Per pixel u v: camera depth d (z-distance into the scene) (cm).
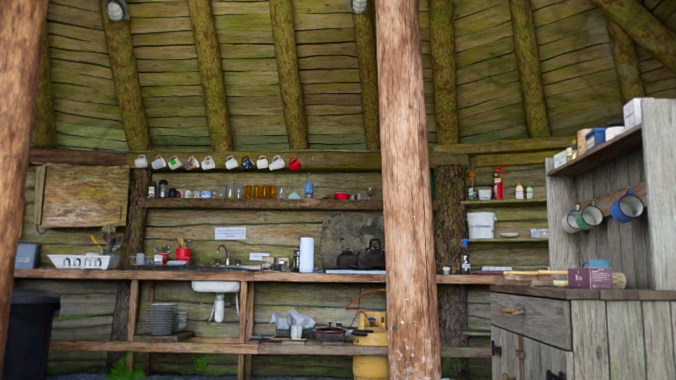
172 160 500.9
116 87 457.3
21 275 452.7
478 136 516.9
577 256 252.6
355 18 409.0
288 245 514.2
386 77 291.4
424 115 290.7
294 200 497.8
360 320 459.5
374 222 510.6
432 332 269.8
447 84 447.3
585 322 162.9
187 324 504.6
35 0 306.3
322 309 504.1
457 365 468.8
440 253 486.1
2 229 284.9
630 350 161.4
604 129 211.4
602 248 229.6
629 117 187.6
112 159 501.3
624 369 160.7
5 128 291.5
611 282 174.0
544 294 181.0
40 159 483.7
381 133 291.6
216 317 469.1
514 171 498.8
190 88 480.4
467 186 513.6
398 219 277.3
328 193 520.0
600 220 225.7
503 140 514.4
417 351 265.6
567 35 415.1
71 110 489.6
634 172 203.9
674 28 390.6
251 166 500.1
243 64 460.3
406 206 276.7
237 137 527.1
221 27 432.5
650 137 171.0
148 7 419.0
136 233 501.7
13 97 294.9
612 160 221.4
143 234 508.4
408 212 276.0
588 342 162.0
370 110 477.4
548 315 176.9
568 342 162.4
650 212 167.6
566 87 453.2
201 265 508.5
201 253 514.1
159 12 422.2
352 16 424.3
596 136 211.5
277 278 447.3
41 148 486.3
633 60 404.7
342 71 465.4
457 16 420.8
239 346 439.8
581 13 399.1
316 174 523.6
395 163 282.1
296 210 516.7
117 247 483.6
